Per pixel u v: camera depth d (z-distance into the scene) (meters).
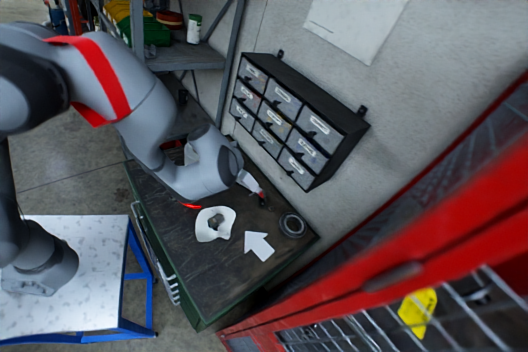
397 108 0.543
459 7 0.362
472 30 0.360
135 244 0.867
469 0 0.346
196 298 0.635
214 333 1.303
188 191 0.504
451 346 0.304
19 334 0.425
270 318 0.470
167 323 1.262
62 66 0.217
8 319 0.435
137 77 0.278
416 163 0.550
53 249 0.475
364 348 0.620
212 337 1.284
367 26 0.521
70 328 0.472
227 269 0.725
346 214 0.794
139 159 0.403
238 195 0.955
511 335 0.348
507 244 0.114
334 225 0.857
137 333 0.750
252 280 0.724
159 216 0.780
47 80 0.197
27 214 1.381
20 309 0.456
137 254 0.950
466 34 0.371
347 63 0.605
